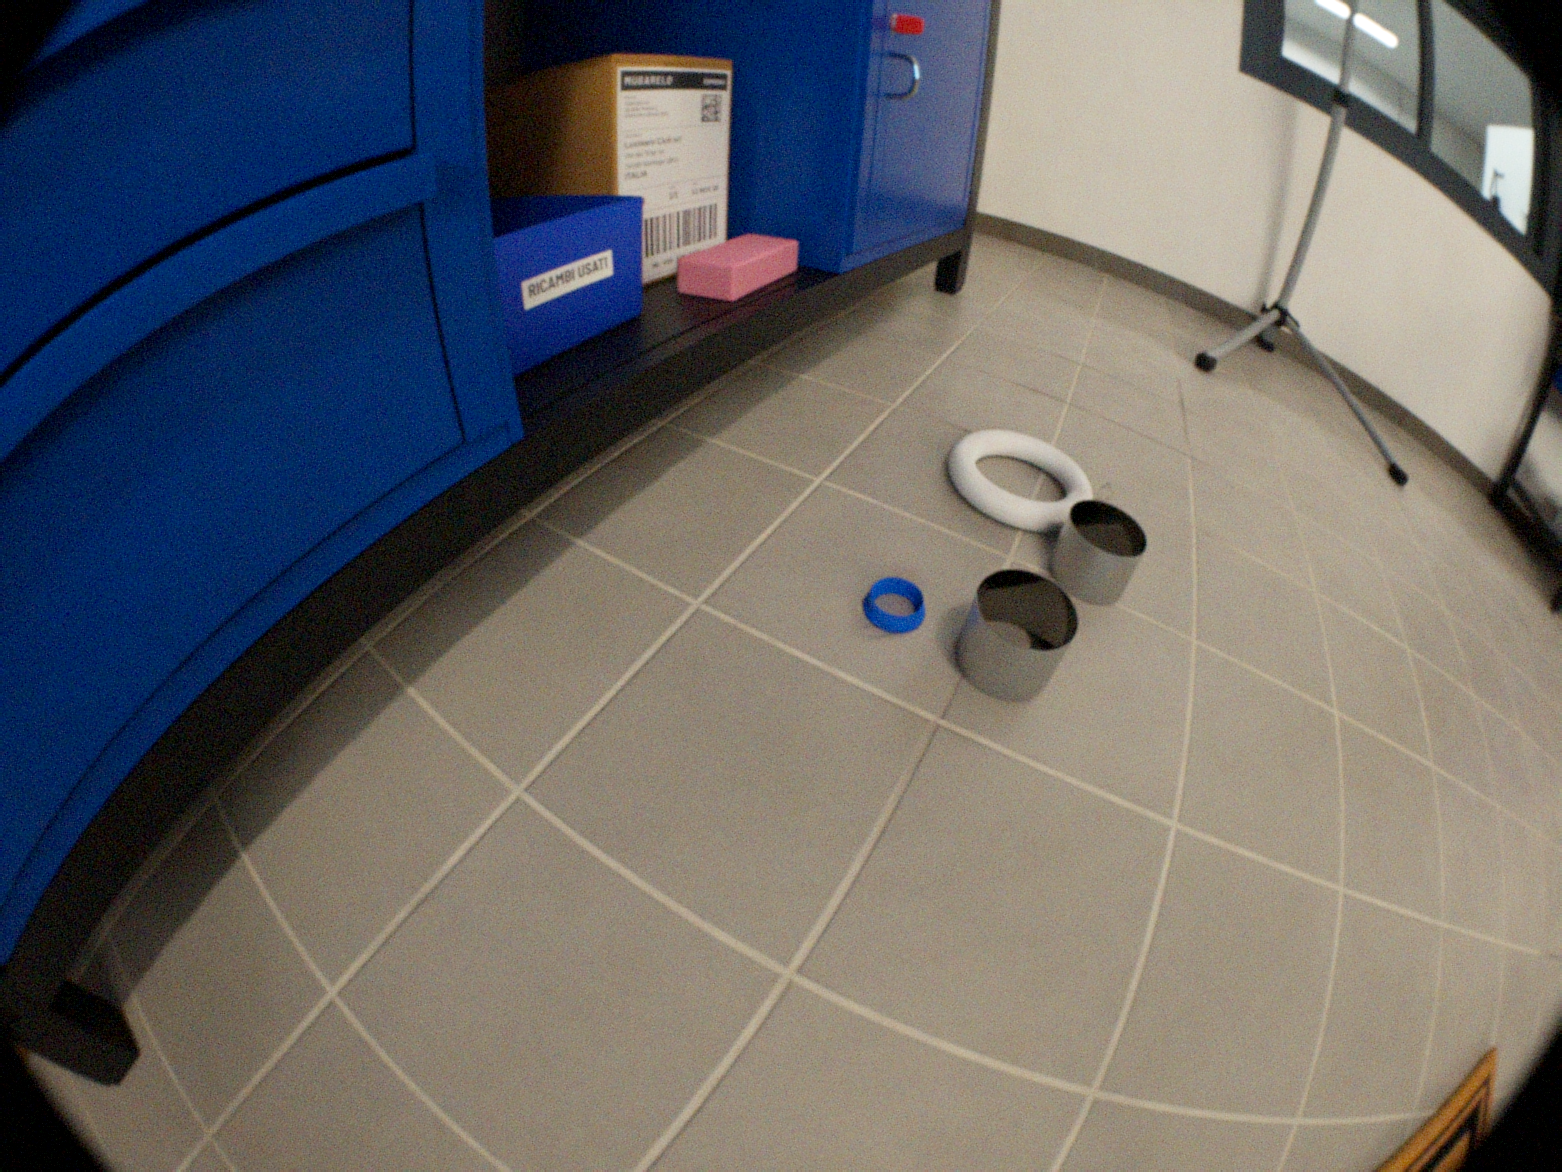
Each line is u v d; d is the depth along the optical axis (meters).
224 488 0.188
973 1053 0.246
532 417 0.396
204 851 0.261
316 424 0.226
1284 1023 0.210
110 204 0.075
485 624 0.461
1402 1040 0.142
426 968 0.257
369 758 0.357
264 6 0.082
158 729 0.174
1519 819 0.232
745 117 0.593
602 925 0.299
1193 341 1.234
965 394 0.804
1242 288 1.406
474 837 0.329
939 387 0.813
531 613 0.473
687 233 0.624
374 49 0.146
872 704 0.429
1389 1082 0.118
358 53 0.141
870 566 0.535
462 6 0.168
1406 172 0.722
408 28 0.153
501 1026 0.241
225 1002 0.183
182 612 0.179
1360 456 0.909
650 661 0.447
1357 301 1.135
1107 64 1.200
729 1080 0.236
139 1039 0.111
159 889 0.218
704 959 0.290
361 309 0.223
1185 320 1.394
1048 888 0.322
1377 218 0.914
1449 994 0.142
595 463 0.633
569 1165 0.183
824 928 0.308
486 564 0.512
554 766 0.375
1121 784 0.377
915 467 0.656
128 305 0.097
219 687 0.212
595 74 0.425
